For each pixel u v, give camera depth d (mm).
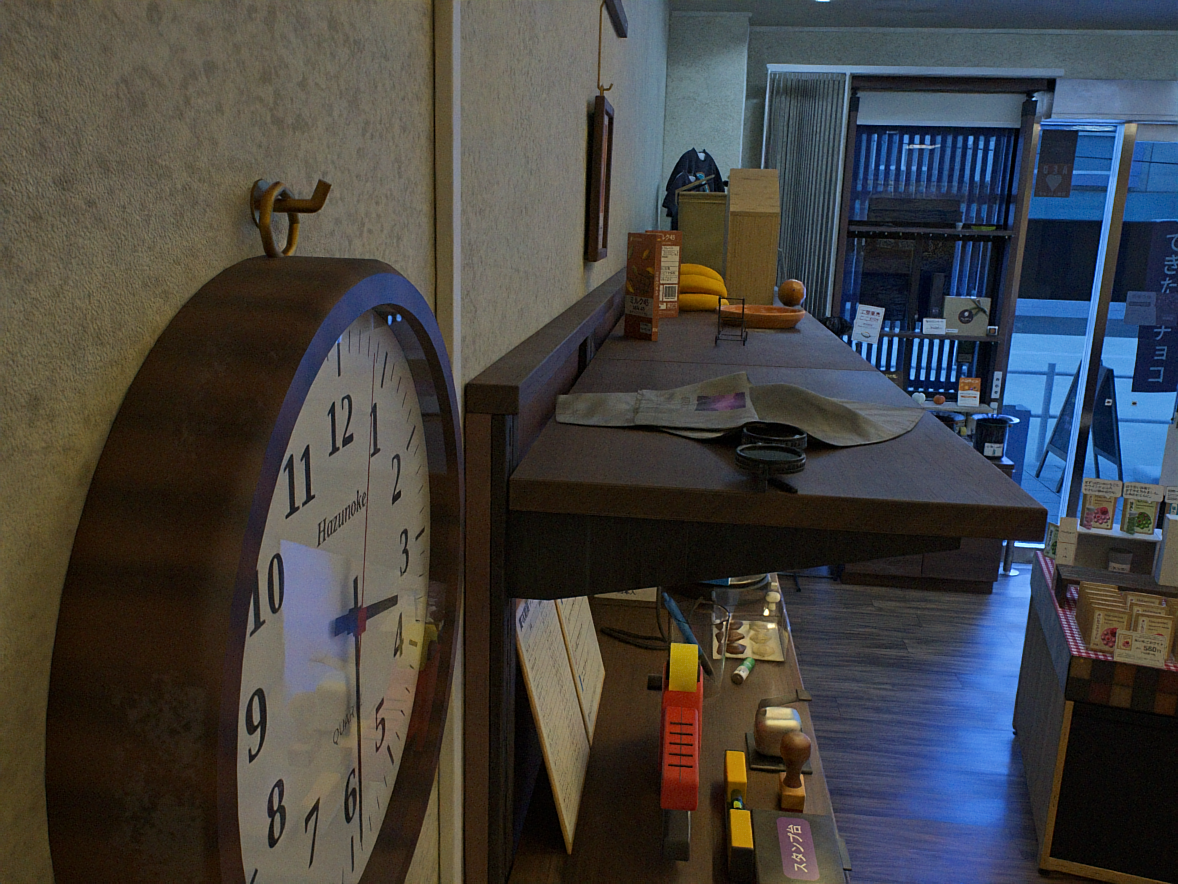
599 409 904
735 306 1774
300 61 368
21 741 229
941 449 809
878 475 719
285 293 296
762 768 943
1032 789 2989
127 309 263
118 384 260
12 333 218
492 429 673
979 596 4805
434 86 556
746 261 2011
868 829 2933
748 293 2026
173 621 237
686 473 708
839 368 1238
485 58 684
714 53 4480
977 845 2875
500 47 733
